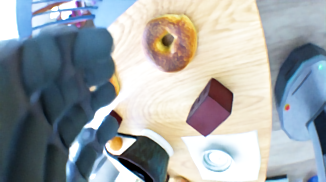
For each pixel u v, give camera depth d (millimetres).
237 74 209
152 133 404
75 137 72
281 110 599
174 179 494
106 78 79
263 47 164
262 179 291
